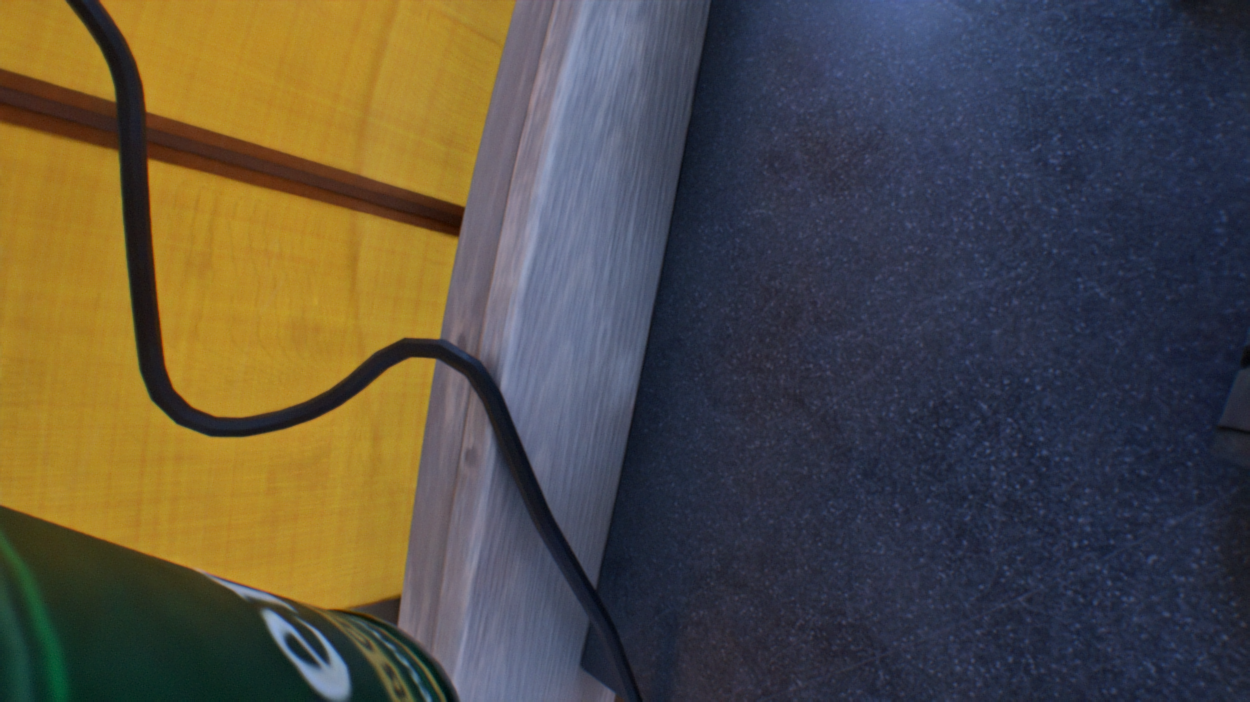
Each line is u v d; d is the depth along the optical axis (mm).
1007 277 134
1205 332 105
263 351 186
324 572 212
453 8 219
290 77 177
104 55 118
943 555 136
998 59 140
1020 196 134
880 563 146
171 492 165
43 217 131
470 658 167
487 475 163
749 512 176
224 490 179
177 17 146
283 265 189
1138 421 111
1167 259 111
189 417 141
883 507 148
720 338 193
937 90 151
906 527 143
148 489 159
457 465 178
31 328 132
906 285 153
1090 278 121
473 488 165
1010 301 133
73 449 142
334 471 212
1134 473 110
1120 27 120
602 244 187
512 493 172
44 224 132
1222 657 94
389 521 235
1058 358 124
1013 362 131
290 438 197
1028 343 129
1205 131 107
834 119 173
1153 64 115
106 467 149
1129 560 108
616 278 195
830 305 168
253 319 183
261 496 189
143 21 140
